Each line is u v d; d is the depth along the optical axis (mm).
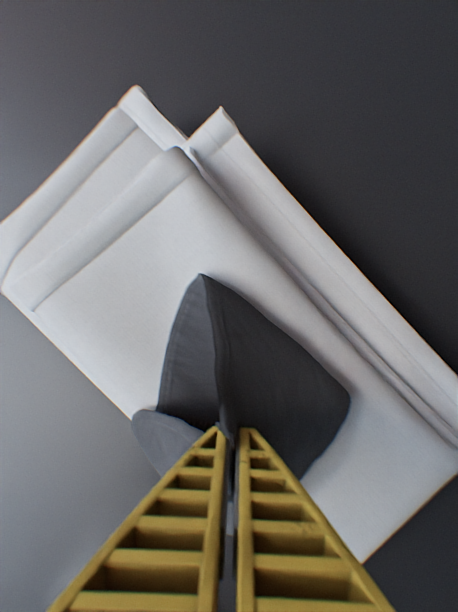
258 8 234
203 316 169
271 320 168
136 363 169
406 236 226
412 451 186
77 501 224
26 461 225
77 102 234
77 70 235
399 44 231
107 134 190
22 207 195
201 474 104
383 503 192
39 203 189
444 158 228
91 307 164
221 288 150
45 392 227
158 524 87
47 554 223
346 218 227
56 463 225
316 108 231
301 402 149
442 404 194
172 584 78
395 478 190
